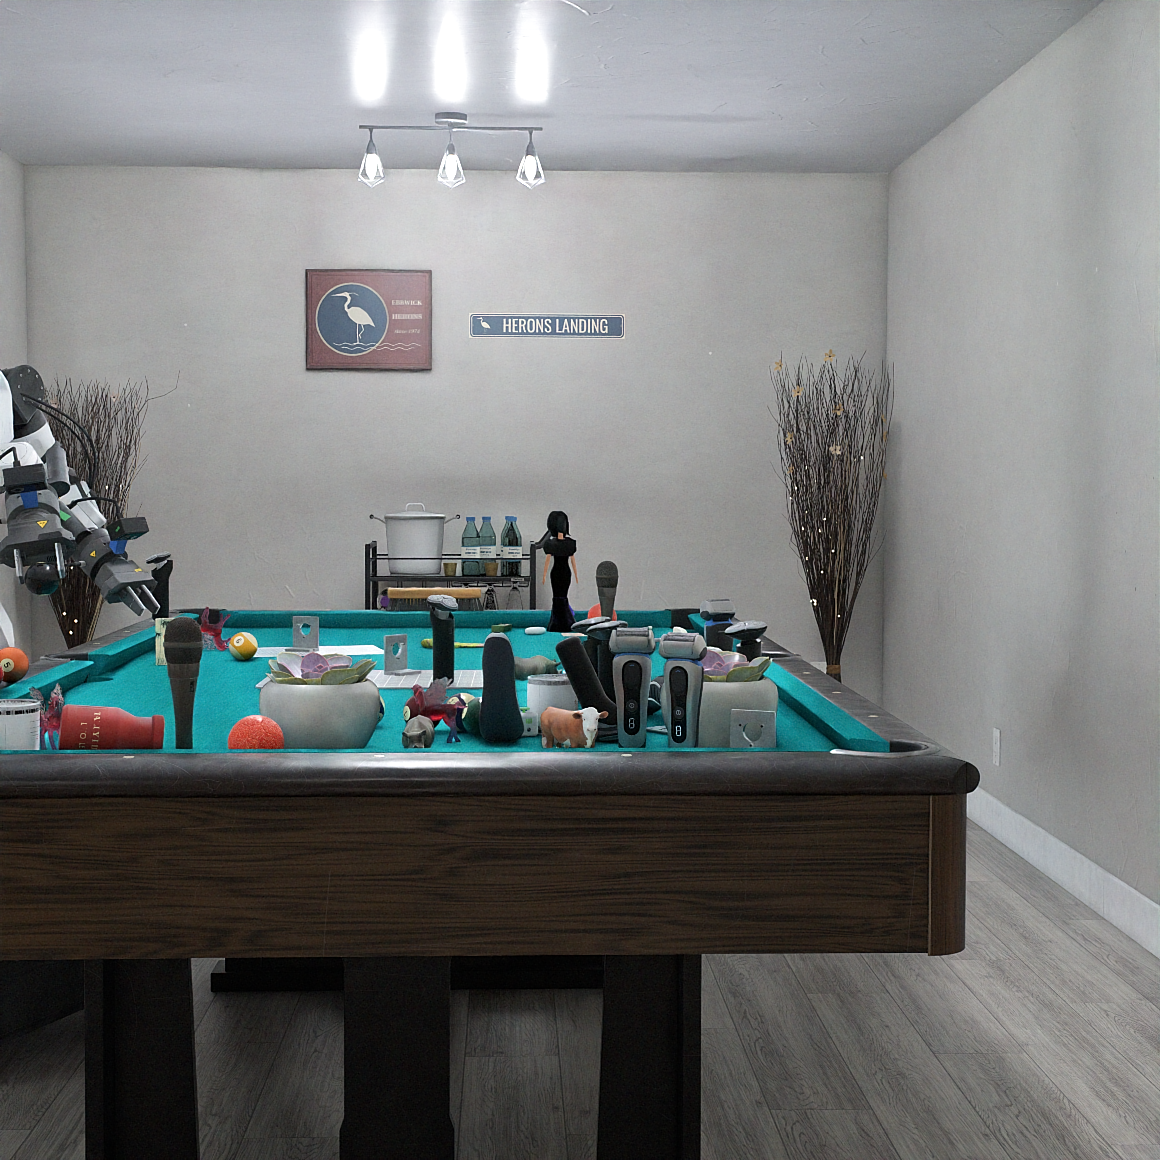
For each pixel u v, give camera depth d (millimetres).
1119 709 4774
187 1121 2843
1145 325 4585
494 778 2195
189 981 2836
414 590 4661
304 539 7661
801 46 5427
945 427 6666
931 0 4909
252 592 7664
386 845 2207
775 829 2223
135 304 7586
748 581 7738
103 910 2198
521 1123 3300
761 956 4452
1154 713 4517
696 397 7689
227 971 4126
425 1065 2822
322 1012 3979
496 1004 4041
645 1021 2861
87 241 7565
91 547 3787
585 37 5321
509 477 7678
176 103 6288
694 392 7688
